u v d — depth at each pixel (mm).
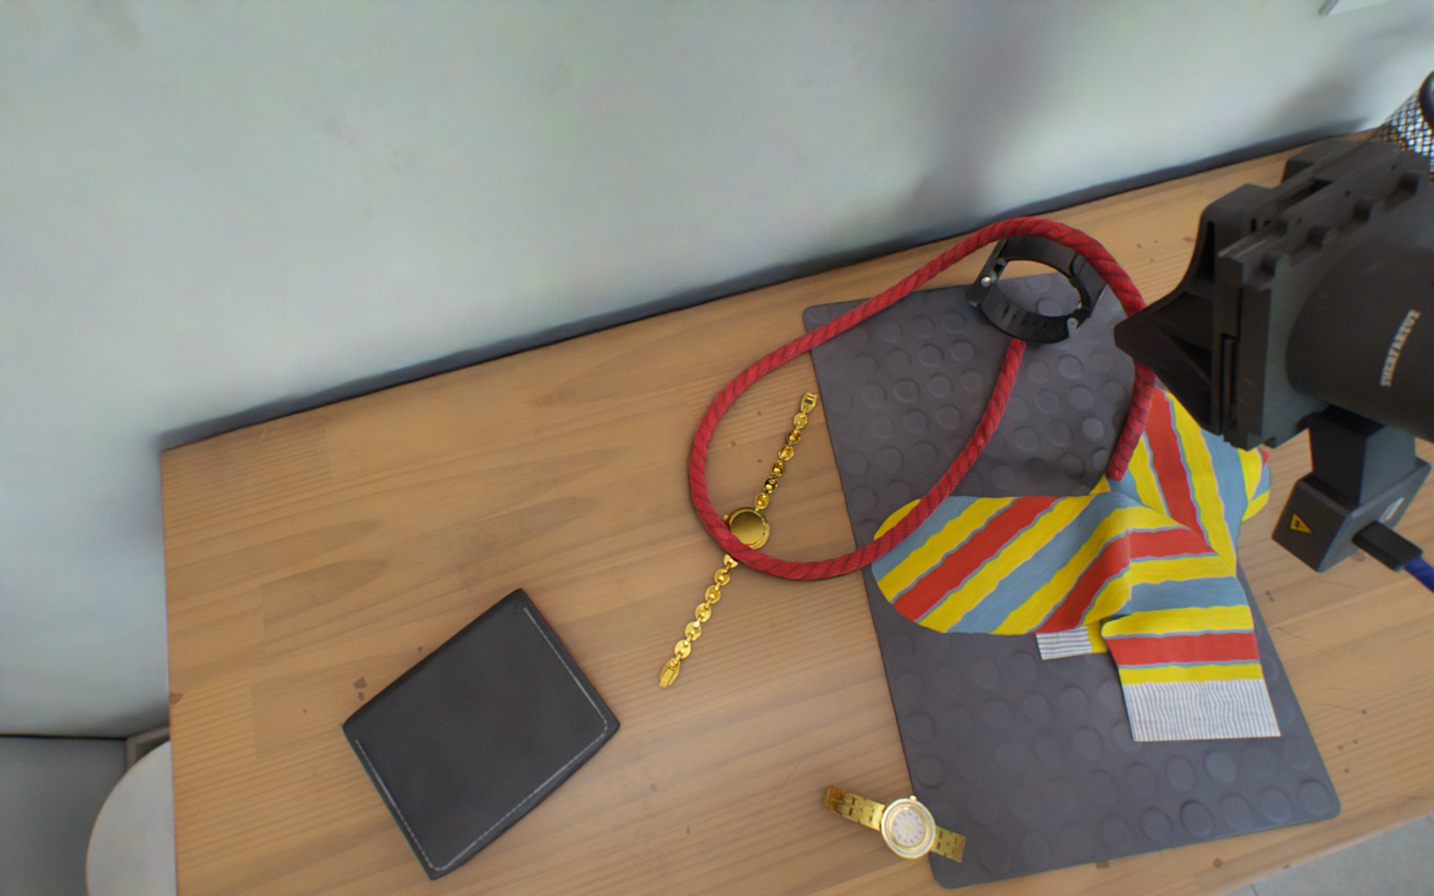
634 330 486
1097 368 472
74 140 284
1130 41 410
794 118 388
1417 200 256
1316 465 300
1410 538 433
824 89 376
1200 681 400
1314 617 417
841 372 472
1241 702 396
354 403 468
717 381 472
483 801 369
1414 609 418
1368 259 250
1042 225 390
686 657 411
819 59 358
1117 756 389
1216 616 407
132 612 705
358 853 377
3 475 457
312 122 308
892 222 501
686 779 389
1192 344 327
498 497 445
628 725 398
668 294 499
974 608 413
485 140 343
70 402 416
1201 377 333
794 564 417
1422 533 434
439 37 292
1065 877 371
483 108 327
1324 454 294
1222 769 387
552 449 456
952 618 413
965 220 525
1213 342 293
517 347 502
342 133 317
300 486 448
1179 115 487
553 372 475
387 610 421
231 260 360
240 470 452
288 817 383
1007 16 368
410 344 464
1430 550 430
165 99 281
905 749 391
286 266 375
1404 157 253
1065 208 521
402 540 436
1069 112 451
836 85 376
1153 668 402
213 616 420
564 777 374
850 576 427
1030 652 409
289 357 439
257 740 396
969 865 371
